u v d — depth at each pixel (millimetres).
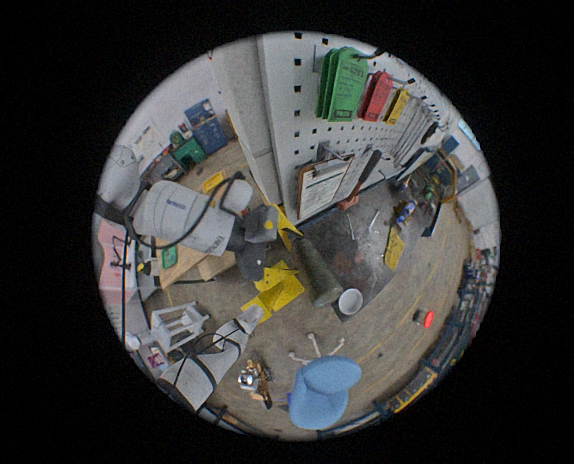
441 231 1647
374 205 713
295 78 54
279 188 286
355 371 549
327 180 264
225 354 152
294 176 242
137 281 1033
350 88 51
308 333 1207
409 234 655
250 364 821
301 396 367
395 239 640
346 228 660
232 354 167
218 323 1192
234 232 128
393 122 123
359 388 749
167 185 63
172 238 76
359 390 724
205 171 2018
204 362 93
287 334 1201
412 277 1374
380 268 590
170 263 607
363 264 599
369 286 562
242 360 1019
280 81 55
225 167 2008
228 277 1404
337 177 275
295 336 1193
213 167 2039
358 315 1261
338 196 529
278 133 128
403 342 1006
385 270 585
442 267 1374
